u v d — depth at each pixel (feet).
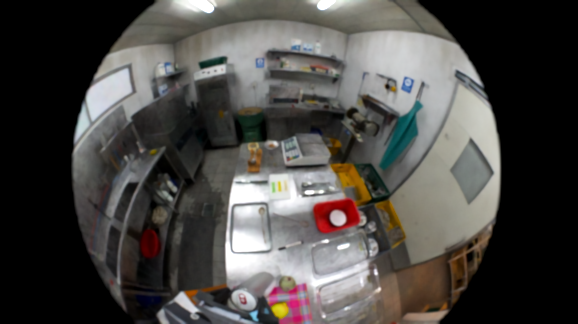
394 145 3.417
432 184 2.047
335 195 2.552
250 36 4.078
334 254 1.706
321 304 1.097
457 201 0.958
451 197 1.222
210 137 6.873
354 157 6.911
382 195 3.885
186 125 4.570
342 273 1.455
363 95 4.820
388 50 2.282
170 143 3.583
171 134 3.533
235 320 0.207
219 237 4.065
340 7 1.373
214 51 4.258
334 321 0.820
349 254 1.683
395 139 3.400
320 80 6.821
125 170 2.062
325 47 4.960
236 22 3.055
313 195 2.533
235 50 4.612
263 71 6.054
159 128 2.948
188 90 5.641
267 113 6.440
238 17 2.546
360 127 4.735
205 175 6.160
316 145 3.097
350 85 5.941
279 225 2.062
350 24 2.569
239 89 6.687
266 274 0.741
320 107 6.683
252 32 3.882
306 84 7.020
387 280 2.670
